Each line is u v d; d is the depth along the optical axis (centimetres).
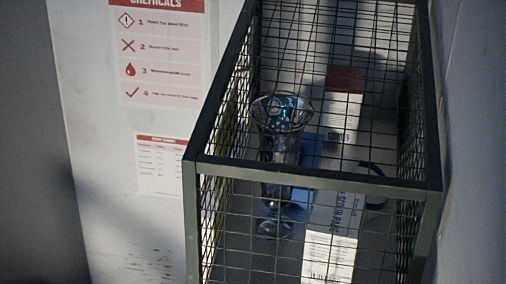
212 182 201.1
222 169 129.8
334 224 134.6
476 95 114.4
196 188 134.0
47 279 313.4
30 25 235.4
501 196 89.2
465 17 133.7
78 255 299.8
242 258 162.6
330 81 192.7
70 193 278.6
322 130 196.1
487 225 95.2
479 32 117.5
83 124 242.5
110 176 254.6
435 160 131.6
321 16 203.5
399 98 210.4
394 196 126.6
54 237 295.8
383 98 215.9
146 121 237.0
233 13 207.9
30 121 260.3
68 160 268.4
